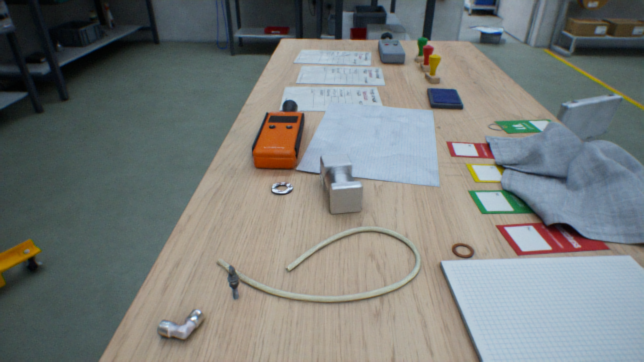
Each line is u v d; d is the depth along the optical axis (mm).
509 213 529
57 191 2231
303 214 525
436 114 815
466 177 606
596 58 4662
